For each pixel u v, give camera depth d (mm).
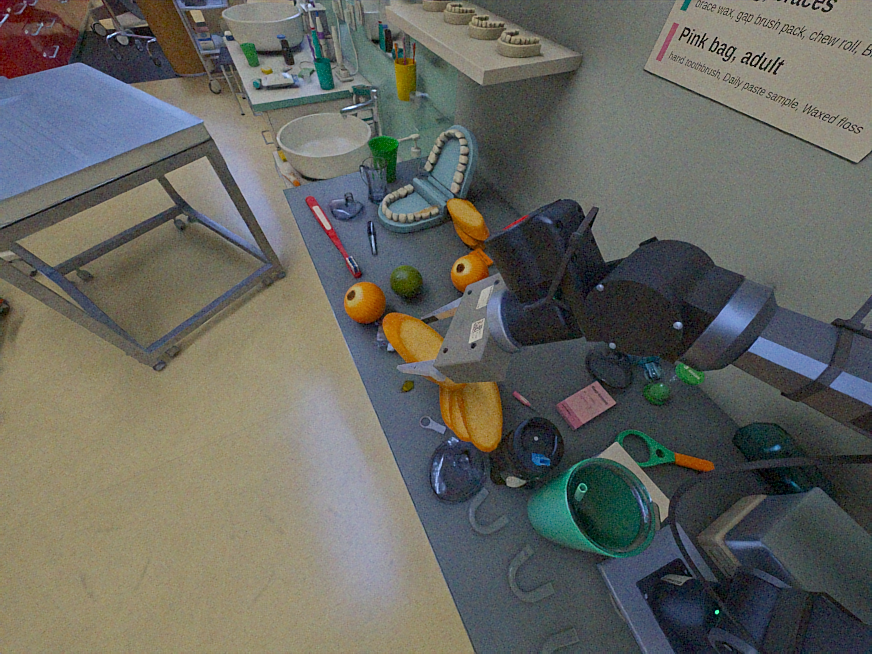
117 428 1259
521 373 596
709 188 462
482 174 959
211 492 1145
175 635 933
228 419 1294
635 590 410
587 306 202
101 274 1708
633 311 179
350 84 1487
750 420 532
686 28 417
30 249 1794
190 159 1115
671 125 475
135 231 1756
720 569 430
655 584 411
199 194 2136
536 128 707
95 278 1691
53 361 1412
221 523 1093
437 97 1022
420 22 629
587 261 216
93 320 1106
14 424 1254
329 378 1412
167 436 1248
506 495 479
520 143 768
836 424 433
